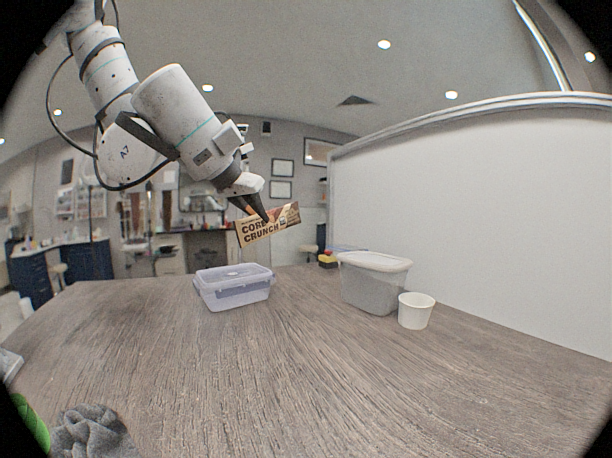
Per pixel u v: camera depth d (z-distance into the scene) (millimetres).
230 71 1531
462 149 423
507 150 310
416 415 184
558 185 209
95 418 74
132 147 187
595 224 128
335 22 950
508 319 333
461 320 410
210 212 2687
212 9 653
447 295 504
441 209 512
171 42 849
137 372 208
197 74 1443
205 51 1125
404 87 1793
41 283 786
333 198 999
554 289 229
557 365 146
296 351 343
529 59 534
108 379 163
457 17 574
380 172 714
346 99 2293
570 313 179
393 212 679
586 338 120
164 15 517
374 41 1132
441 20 675
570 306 183
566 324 184
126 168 196
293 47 1275
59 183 1306
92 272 1660
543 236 259
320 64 1546
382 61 1401
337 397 234
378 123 2935
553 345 200
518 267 319
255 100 2241
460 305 464
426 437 146
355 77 1744
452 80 1405
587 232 150
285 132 2989
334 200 1004
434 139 495
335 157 965
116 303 405
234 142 268
